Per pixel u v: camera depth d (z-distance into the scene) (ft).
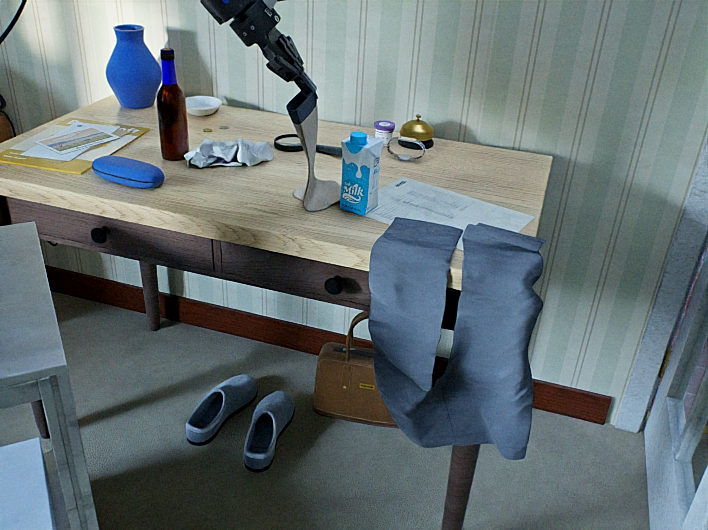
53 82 6.536
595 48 4.953
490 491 5.634
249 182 4.624
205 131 5.405
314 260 4.186
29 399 3.164
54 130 5.237
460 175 4.909
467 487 4.644
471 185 4.765
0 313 3.458
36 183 4.444
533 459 5.963
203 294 7.198
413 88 5.496
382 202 4.454
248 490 5.520
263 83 5.876
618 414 6.280
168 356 6.924
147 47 5.685
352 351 6.018
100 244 4.666
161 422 6.125
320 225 4.135
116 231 4.568
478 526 5.330
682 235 5.330
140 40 5.599
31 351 3.213
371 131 5.612
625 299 5.776
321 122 5.742
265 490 5.528
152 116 5.660
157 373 6.692
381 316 4.124
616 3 4.780
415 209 4.389
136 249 4.587
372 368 5.908
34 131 5.234
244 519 5.278
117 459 5.732
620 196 5.389
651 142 5.133
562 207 5.574
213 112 5.760
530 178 4.924
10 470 4.521
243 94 5.982
